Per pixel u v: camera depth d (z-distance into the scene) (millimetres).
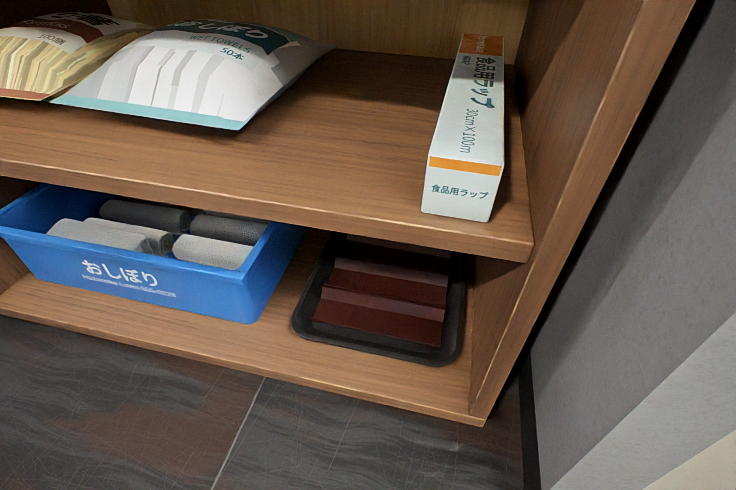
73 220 568
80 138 370
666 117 281
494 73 378
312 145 368
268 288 532
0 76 396
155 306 536
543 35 370
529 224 285
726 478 290
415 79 502
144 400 519
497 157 258
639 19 167
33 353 568
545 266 267
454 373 469
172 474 455
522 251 276
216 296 484
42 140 366
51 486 443
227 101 353
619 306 302
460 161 258
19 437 482
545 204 262
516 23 522
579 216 236
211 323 517
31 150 352
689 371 224
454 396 448
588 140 206
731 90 218
